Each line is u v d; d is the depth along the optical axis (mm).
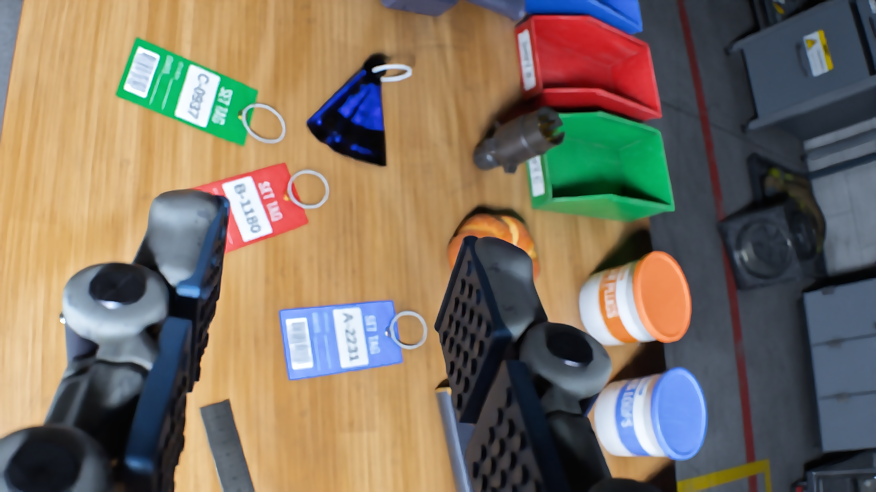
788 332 3063
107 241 520
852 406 2842
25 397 457
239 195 599
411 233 709
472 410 120
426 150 747
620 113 914
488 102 825
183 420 97
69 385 86
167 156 566
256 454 557
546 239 833
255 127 625
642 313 766
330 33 702
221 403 547
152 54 575
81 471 69
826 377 2958
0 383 449
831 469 2638
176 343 90
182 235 108
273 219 615
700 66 3082
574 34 905
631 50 954
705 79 3082
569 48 941
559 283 830
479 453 108
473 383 117
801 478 2885
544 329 113
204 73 603
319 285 630
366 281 663
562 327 114
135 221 538
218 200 121
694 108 2942
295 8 681
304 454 583
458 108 791
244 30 639
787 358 3005
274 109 641
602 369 108
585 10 908
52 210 498
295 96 659
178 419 90
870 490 2997
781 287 3109
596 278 841
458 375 124
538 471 89
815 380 3017
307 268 627
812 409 3055
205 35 612
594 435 105
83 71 534
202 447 531
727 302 2751
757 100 3129
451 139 773
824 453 3085
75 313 88
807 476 2706
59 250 496
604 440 809
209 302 110
